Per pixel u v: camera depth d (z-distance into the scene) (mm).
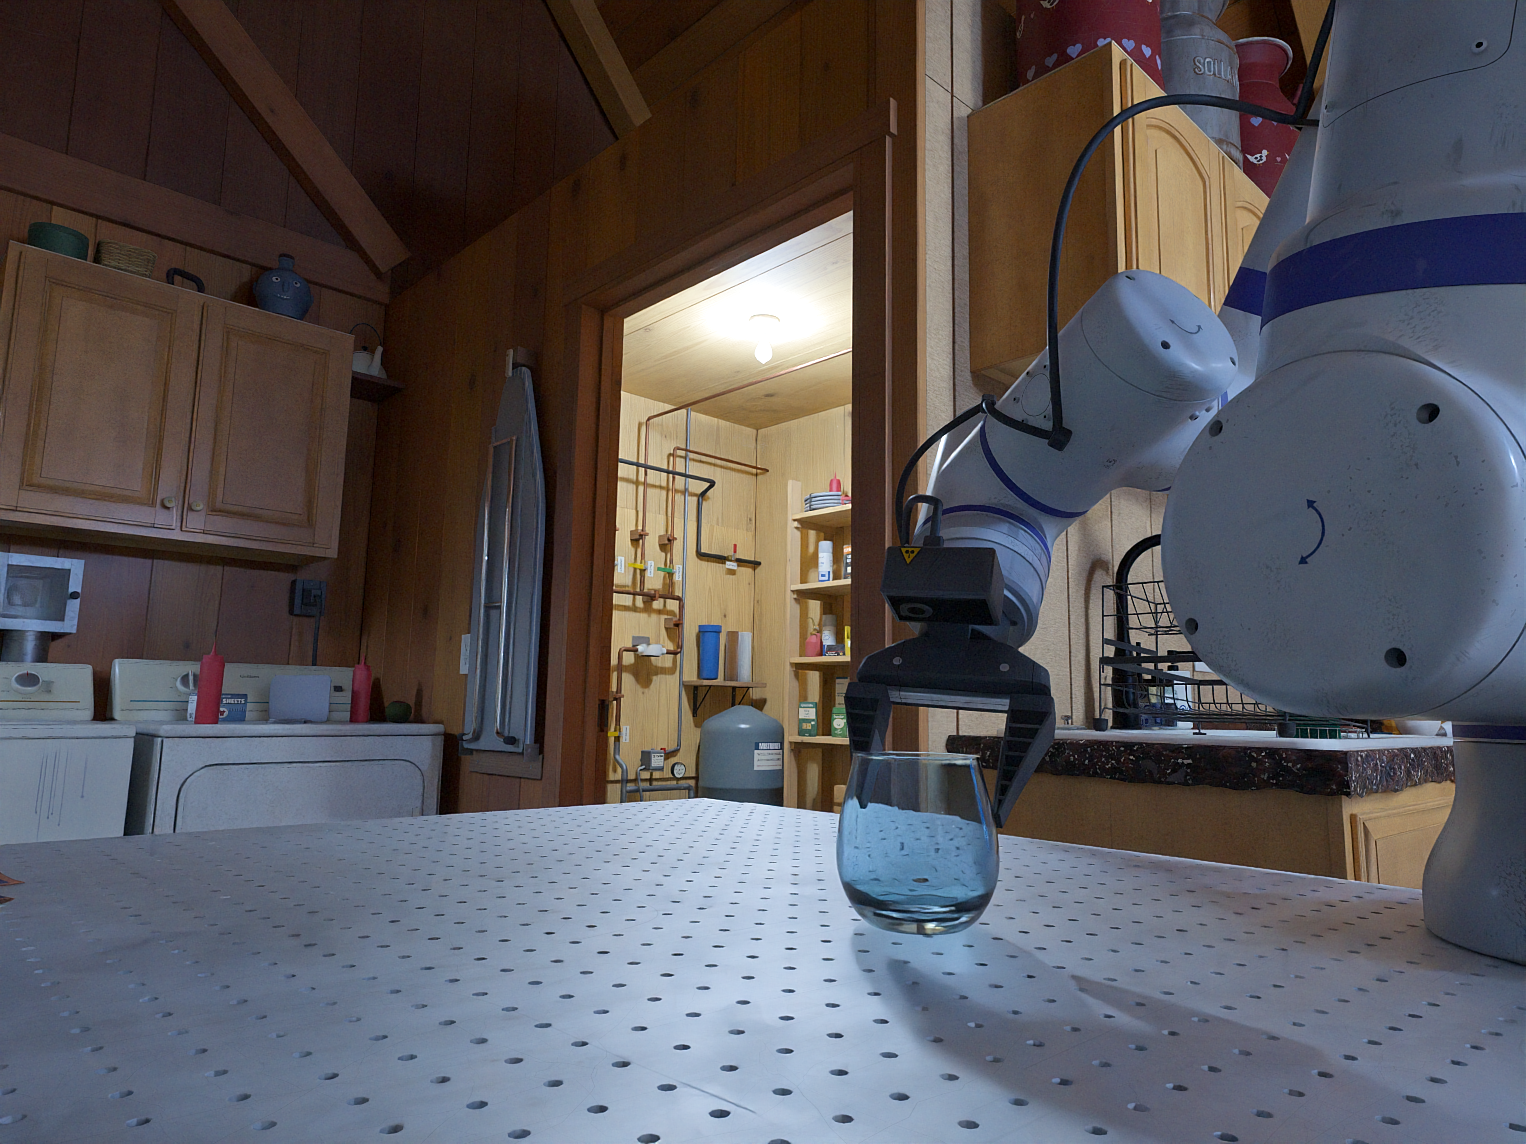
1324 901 627
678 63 4207
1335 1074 322
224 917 524
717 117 2263
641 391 4392
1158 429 596
